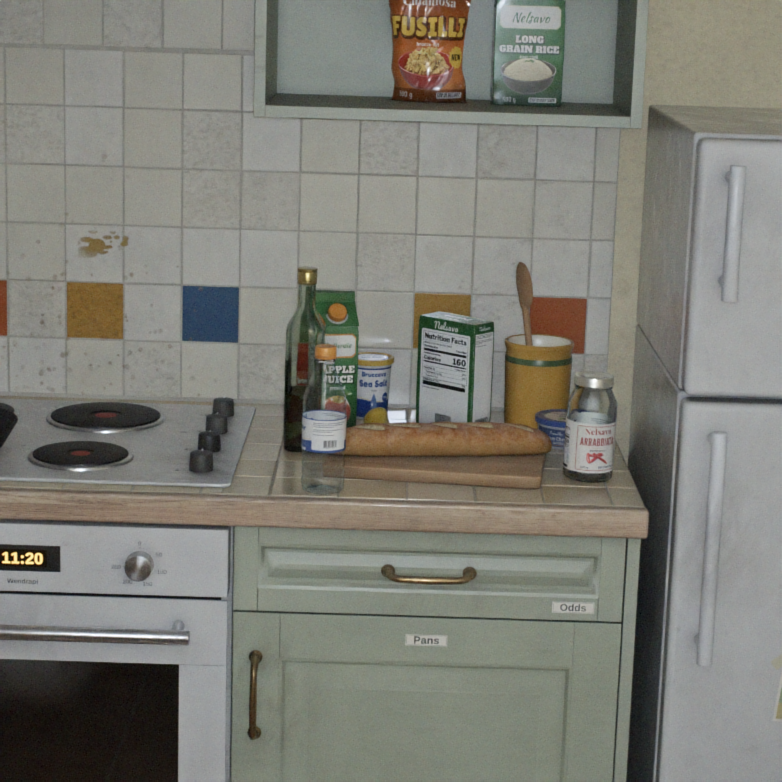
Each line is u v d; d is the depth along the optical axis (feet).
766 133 9.063
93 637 9.167
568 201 10.933
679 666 9.332
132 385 11.174
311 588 9.467
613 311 11.092
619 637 9.510
